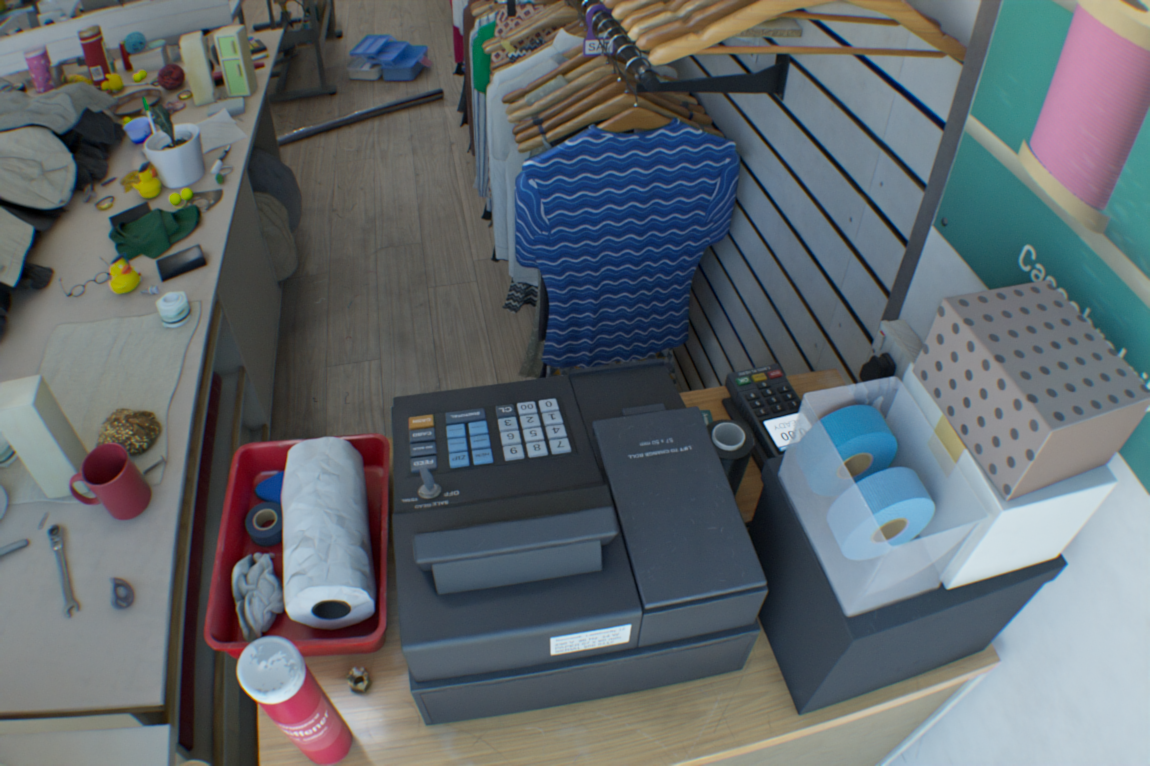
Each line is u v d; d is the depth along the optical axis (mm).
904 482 597
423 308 2691
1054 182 628
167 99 2118
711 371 2053
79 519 1056
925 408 640
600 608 636
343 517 786
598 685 714
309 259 2887
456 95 3923
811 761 882
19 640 902
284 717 580
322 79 3862
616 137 1450
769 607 780
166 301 1362
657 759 703
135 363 1301
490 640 617
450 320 2650
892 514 595
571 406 851
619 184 1529
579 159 1468
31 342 1337
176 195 1664
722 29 740
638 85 1336
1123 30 506
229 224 1619
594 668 681
